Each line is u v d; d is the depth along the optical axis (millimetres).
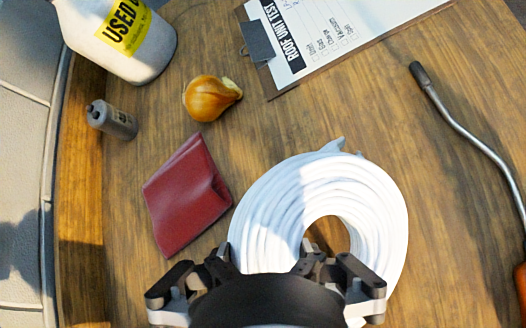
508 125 307
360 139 390
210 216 438
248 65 509
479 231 296
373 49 415
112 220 562
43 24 606
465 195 314
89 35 468
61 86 624
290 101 453
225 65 534
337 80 427
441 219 320
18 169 476
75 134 583
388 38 409
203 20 601
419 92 370
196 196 445
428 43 379
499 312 258
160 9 694
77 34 463
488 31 342
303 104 442
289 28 487
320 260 205
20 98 515
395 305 316
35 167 512
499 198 294
